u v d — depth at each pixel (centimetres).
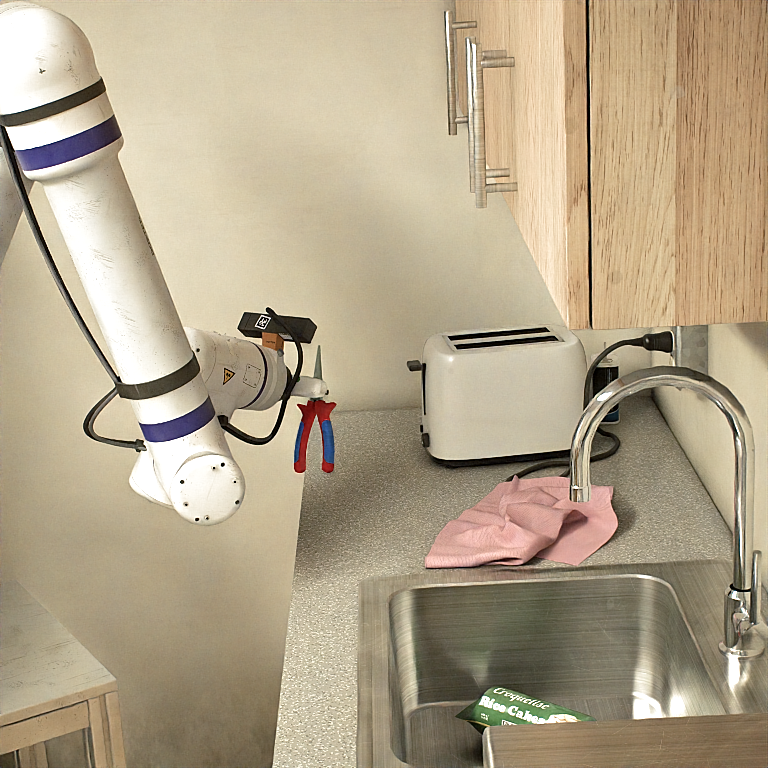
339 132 267.6
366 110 266.6
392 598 204.6
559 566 211.3
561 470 247.0
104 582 291.7
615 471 245.4
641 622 208.0
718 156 119.0
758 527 204.1
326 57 263.8
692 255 121.2
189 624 294.5
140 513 287.7
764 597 198.9
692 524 223.1
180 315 276.7
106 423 282.5
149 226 272.0
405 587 206.7
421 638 208.5
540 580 207.1
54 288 275.0
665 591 204.3
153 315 192.9
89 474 285.3
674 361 232.1
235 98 265.7
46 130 181.6
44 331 277.3
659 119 118.1
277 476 286.0
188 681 298.0
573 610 208.0
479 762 196.1
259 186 270.2
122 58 263.4
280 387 222.6
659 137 118.5
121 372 196.5
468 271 275.1
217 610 293.7
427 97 266.0
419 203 271.4
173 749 302.2
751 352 202.9
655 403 278.4
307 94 265.6
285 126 267.2
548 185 131.3
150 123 266.7
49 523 288.1
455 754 198.2
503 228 272.9
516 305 277.0
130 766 303.2
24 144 183.4
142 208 271.0
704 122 118.2
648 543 217.3
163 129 267.0
